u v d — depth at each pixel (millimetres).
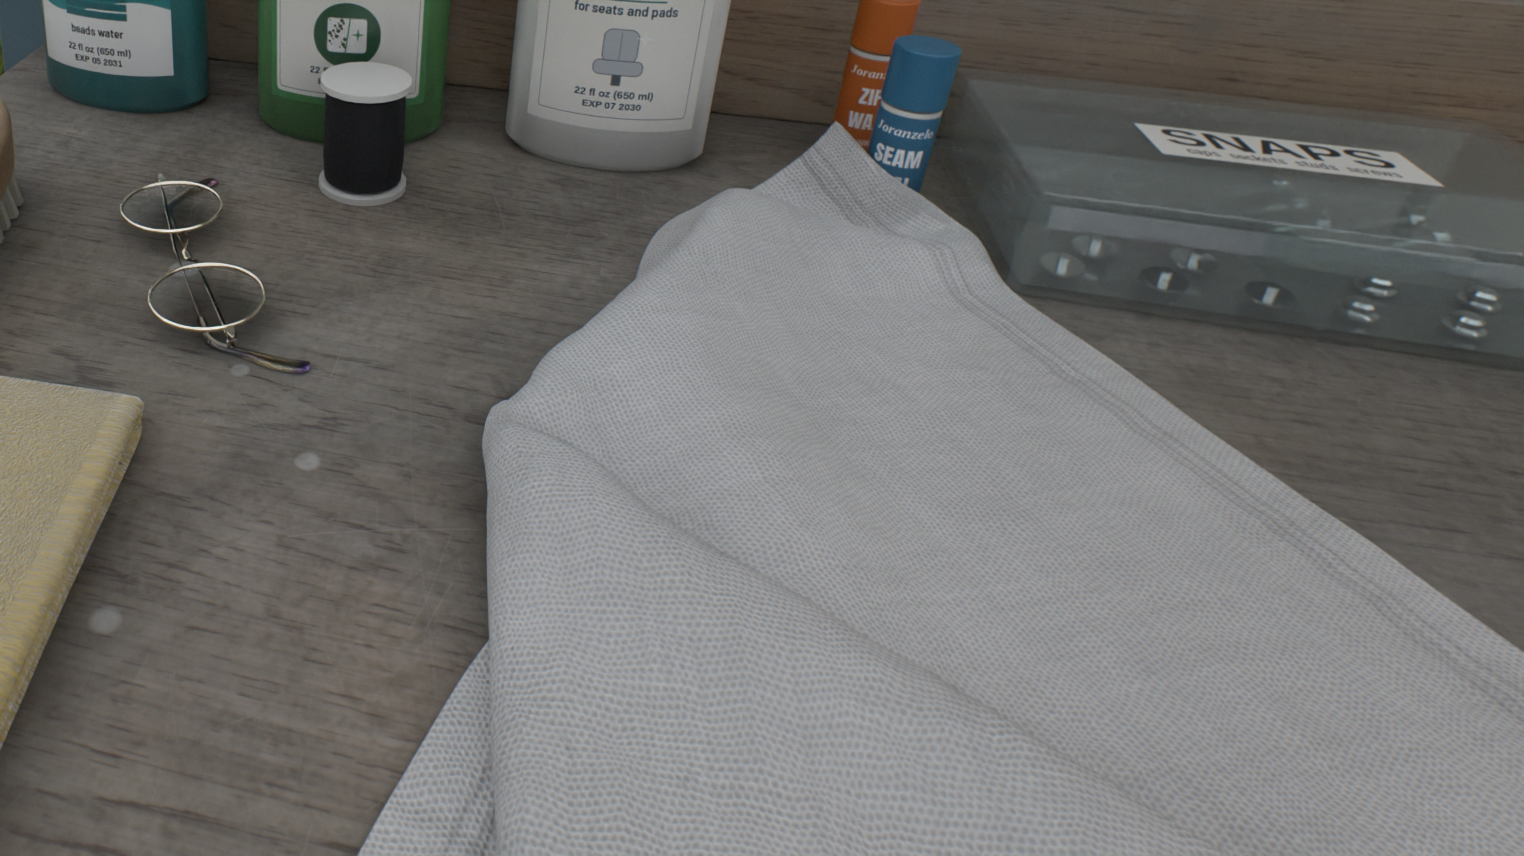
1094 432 340
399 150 473
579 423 331
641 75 481
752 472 306
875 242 420
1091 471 325
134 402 331
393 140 467
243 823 230
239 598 283
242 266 429
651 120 490
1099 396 356
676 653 241
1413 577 289
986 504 312
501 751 230
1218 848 210
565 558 263
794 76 547
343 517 309
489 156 519
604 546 262
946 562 292
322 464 328
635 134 494
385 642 271
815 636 242
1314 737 247
